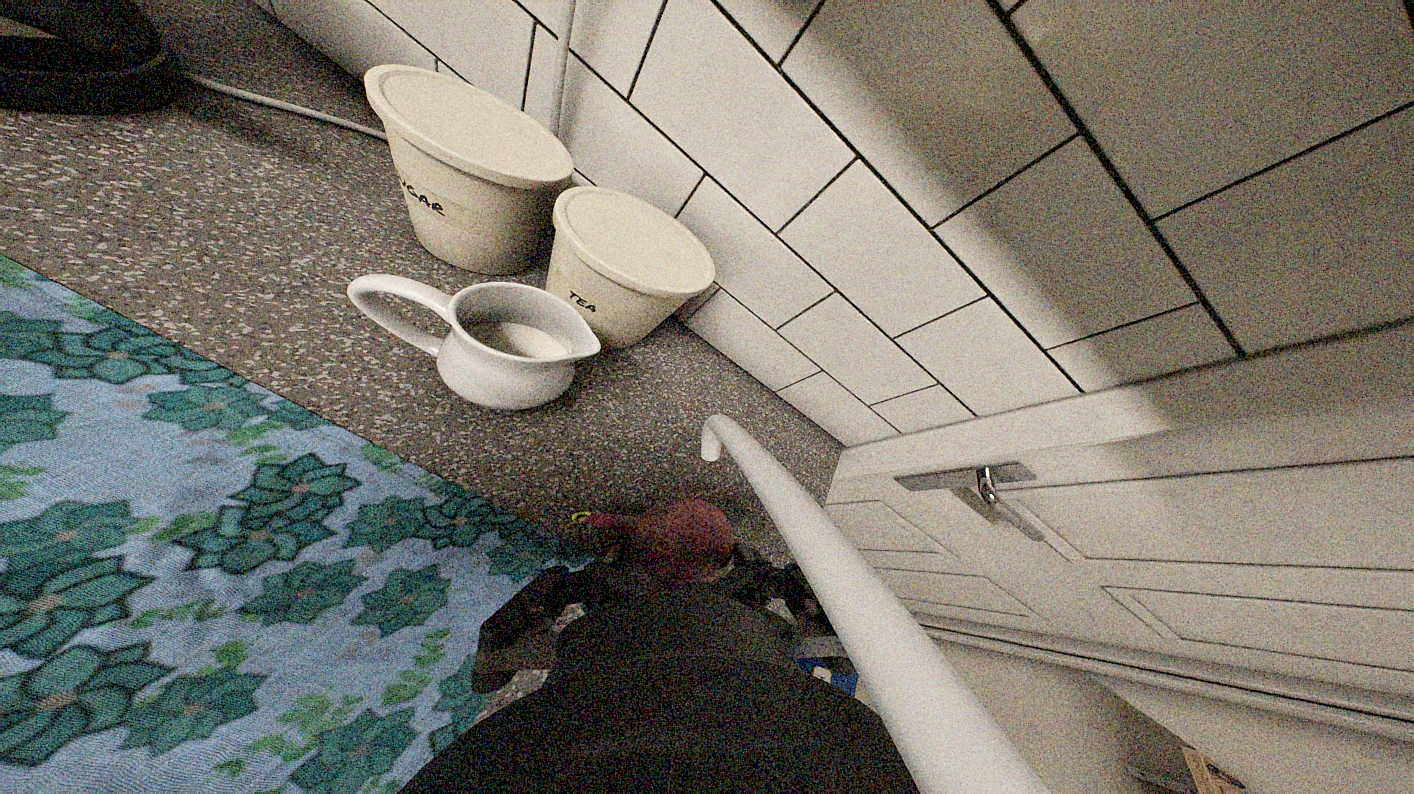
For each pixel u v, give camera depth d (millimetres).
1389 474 266
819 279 282
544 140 227
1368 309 183
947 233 225
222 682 132
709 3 185
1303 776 514
